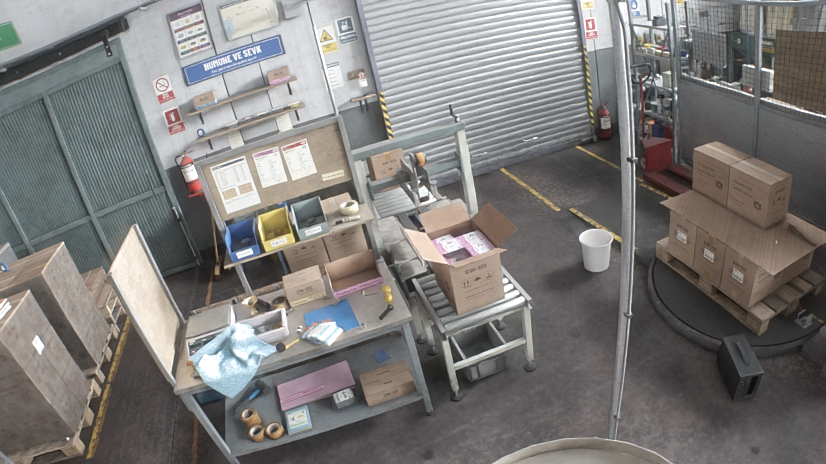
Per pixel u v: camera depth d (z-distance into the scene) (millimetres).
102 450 3045
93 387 3578
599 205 4706
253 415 2820
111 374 3882
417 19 4996
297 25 4720
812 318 2611
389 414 3025
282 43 4747
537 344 3291
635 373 2834
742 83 3791
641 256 3744
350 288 2825
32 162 4297
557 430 2629
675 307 3135
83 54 4027
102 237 4893
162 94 4596
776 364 2493
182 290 4996
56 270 3557
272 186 2737
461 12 5083
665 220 4134
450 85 5403
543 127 5931
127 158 4665
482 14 5152
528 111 5792
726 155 3146
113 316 4580
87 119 4341
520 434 2672
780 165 3625
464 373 3210
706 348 2816
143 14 4170
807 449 1981
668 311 3129
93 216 4763
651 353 2936
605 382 2843
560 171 5592
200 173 2563
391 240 3716
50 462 2960
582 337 3240
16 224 4469
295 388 3086
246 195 2714
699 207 3261
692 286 3268
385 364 3159
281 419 2882
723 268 2887
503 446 2626
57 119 4218
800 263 2751
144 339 2216
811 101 3090
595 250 3713
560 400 2818
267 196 2754
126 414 3383
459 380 3164
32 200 4457
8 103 3942
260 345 2552
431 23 5054
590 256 3772
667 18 4417
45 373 2933
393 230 3847
